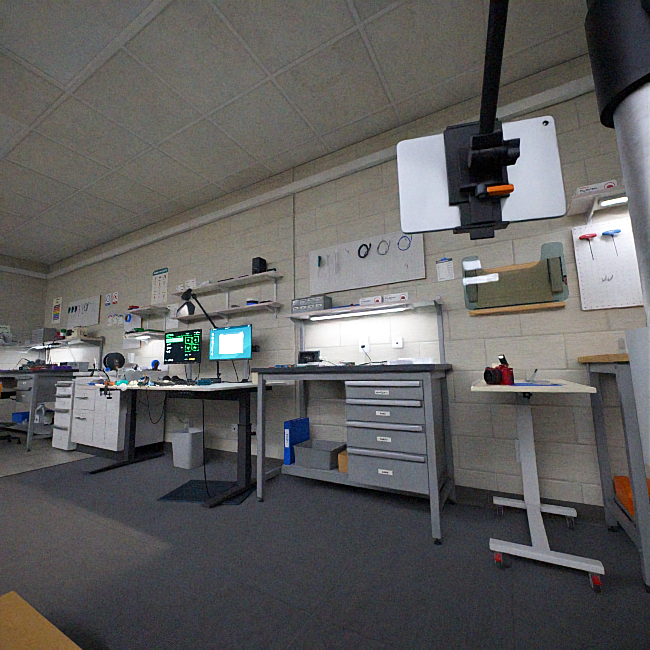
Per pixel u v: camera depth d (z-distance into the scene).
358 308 2.227
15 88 2.050
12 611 0.893
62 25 1.692
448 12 1.665
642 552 1.166
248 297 3.055
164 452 3.365
